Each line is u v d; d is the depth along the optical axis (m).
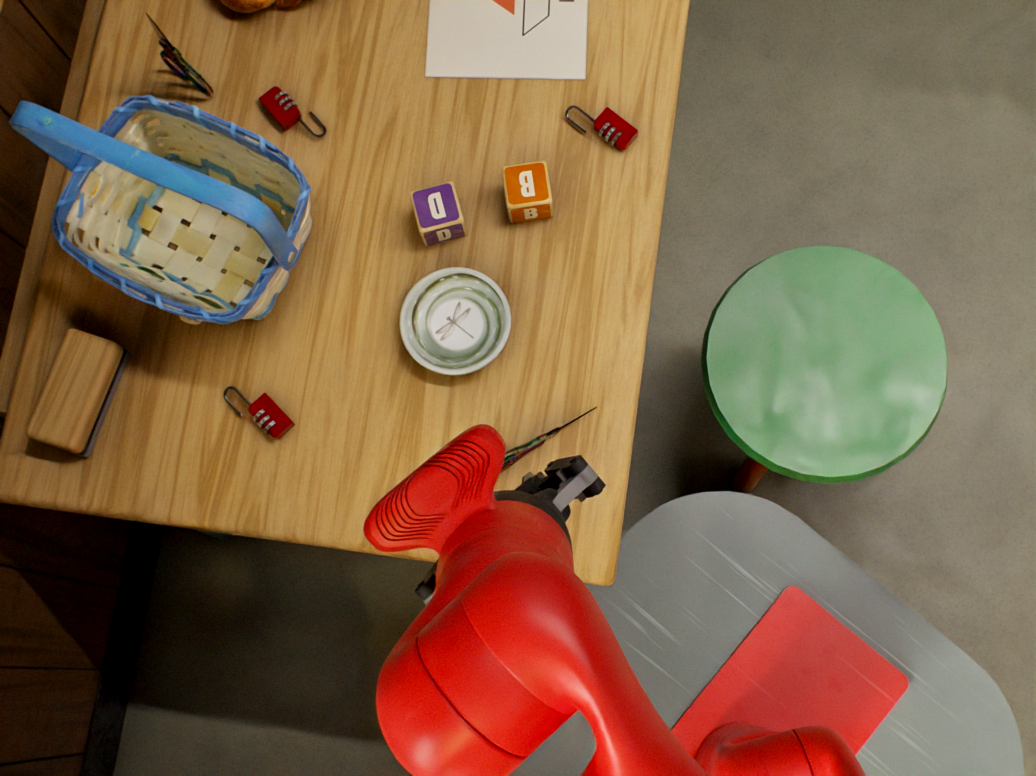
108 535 1.436
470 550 0.616
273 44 1.174
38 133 0.960
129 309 1.121
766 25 1.728
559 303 1.109
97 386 1.071
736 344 1.322
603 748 0.504
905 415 1.299
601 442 1.080
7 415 1.105
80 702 1.418
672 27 1.163
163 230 1.131
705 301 1.645
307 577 1.584
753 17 1.732
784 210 1.669
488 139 1.145
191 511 1.079
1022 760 1.222
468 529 0.662
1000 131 1.683
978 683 1.240
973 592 1.552
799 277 1.336
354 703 1.548
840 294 1.330
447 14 1.173
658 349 1.633
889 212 1.663
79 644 1.395
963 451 1.591
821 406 1.304
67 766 1.406
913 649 1.249
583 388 1.091
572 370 1.095
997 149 1.677
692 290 1.649
